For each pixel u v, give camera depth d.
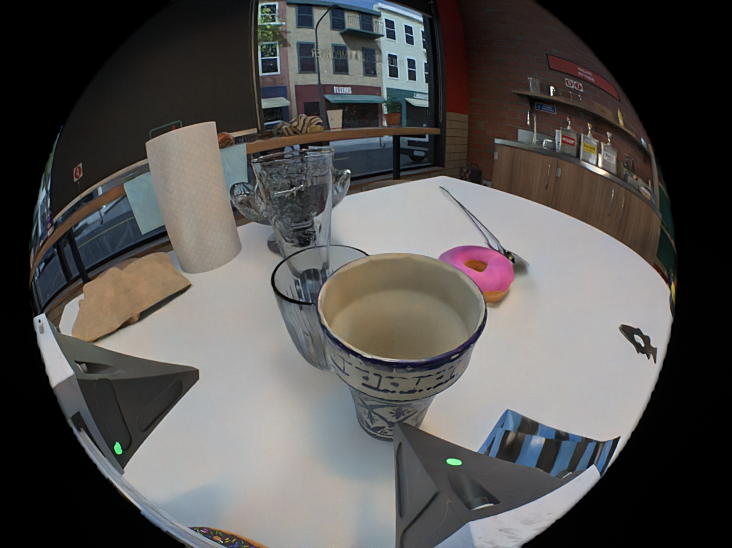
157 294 0.292
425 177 2.042
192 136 0.280
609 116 0.766
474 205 0.578
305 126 1.049
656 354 0.100
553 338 0.216
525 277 0.314
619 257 0.338
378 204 0.597
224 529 0.083
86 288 0.248
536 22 0.767
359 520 0.105
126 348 0.227
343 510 0.113
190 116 0.957
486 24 1.276
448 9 1.306
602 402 0.128
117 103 0.623
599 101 0.834
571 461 0.088
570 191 1.182
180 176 0.293
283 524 0.100
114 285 0.256
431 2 1.230
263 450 0.151
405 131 1.295
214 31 0.749
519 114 1.618
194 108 0.948
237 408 0.182
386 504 0.115
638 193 0.668
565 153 1.217
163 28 0.489
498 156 1.546
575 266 0.326
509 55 1.345
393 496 0.120
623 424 0.078
